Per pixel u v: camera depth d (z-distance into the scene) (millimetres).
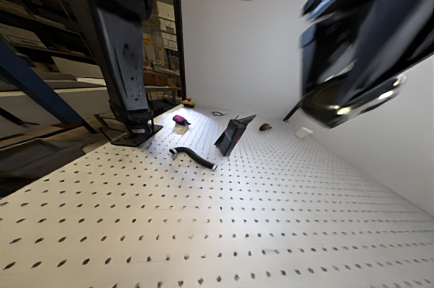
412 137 352
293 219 215
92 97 716
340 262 170
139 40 160
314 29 92
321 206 256
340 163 471
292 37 562
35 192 172
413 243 222
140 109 282
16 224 139
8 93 450
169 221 173
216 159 331
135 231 155
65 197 174
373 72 71
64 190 182
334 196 292
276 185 286
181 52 591
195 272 134
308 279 147
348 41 96
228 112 874
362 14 85
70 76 707
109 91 218
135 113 265
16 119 455
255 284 135
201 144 387
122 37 146
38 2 1668
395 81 76
